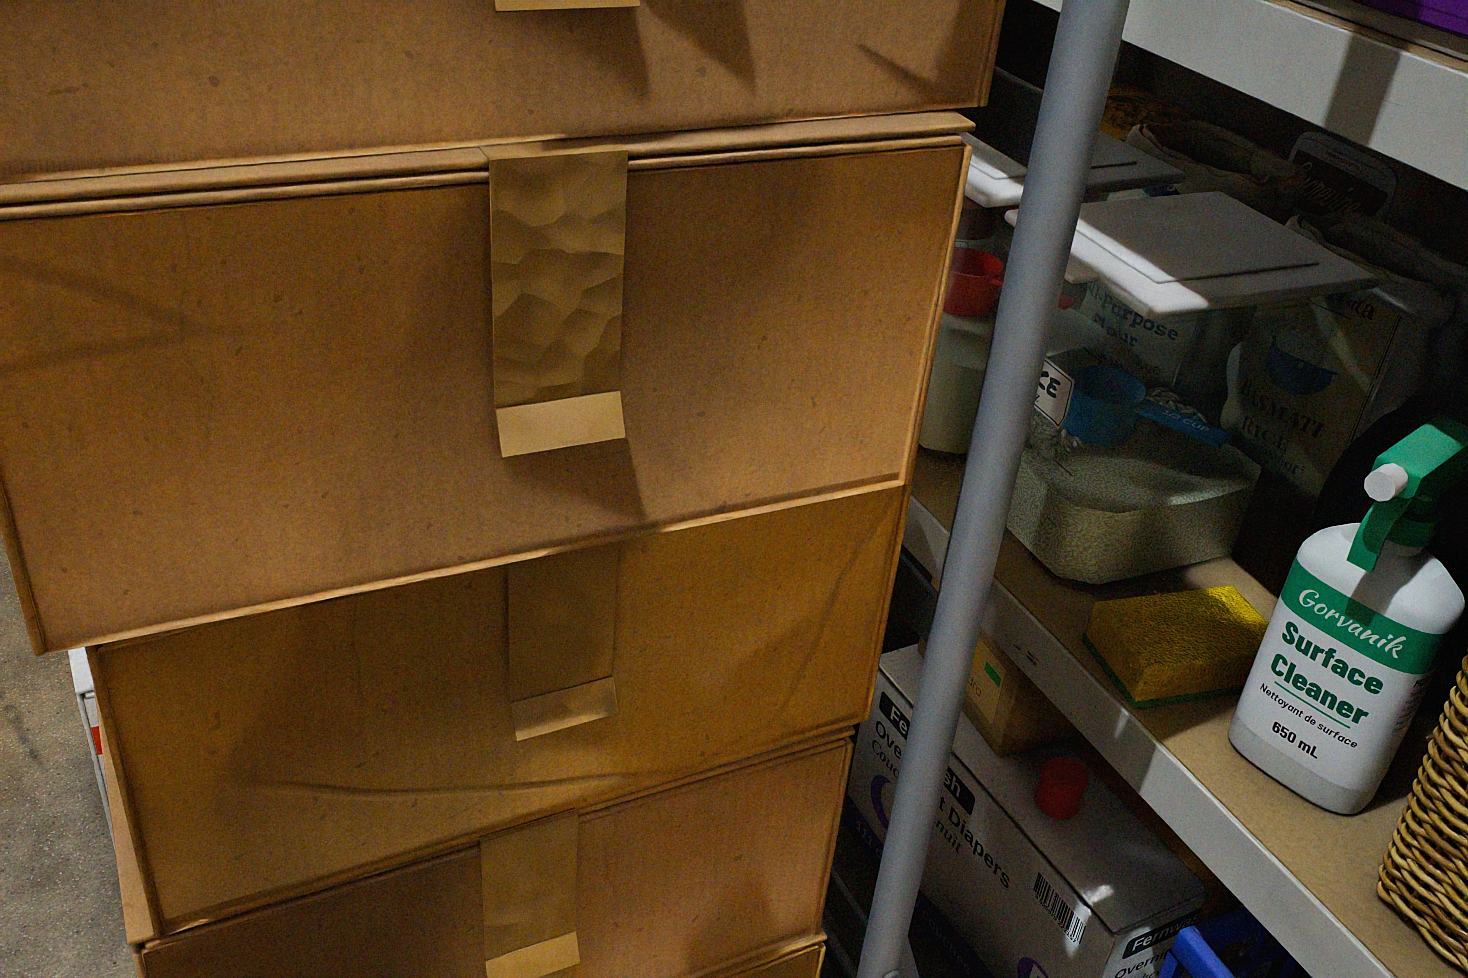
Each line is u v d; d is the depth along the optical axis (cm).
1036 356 57.6
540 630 56.9
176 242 41.0
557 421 49.5
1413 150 60.8
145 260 40.9
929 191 52.4
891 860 75.6
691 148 46.5
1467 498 79.6
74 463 43.3
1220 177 109.8
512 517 52.1
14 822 122.9
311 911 60.4
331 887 59.9
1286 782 81.4
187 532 46.4
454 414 48.5
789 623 64.9
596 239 46.6
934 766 71.0
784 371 54.1
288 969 61.7
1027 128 55.7
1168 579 99.1
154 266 41.1
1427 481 67.9
